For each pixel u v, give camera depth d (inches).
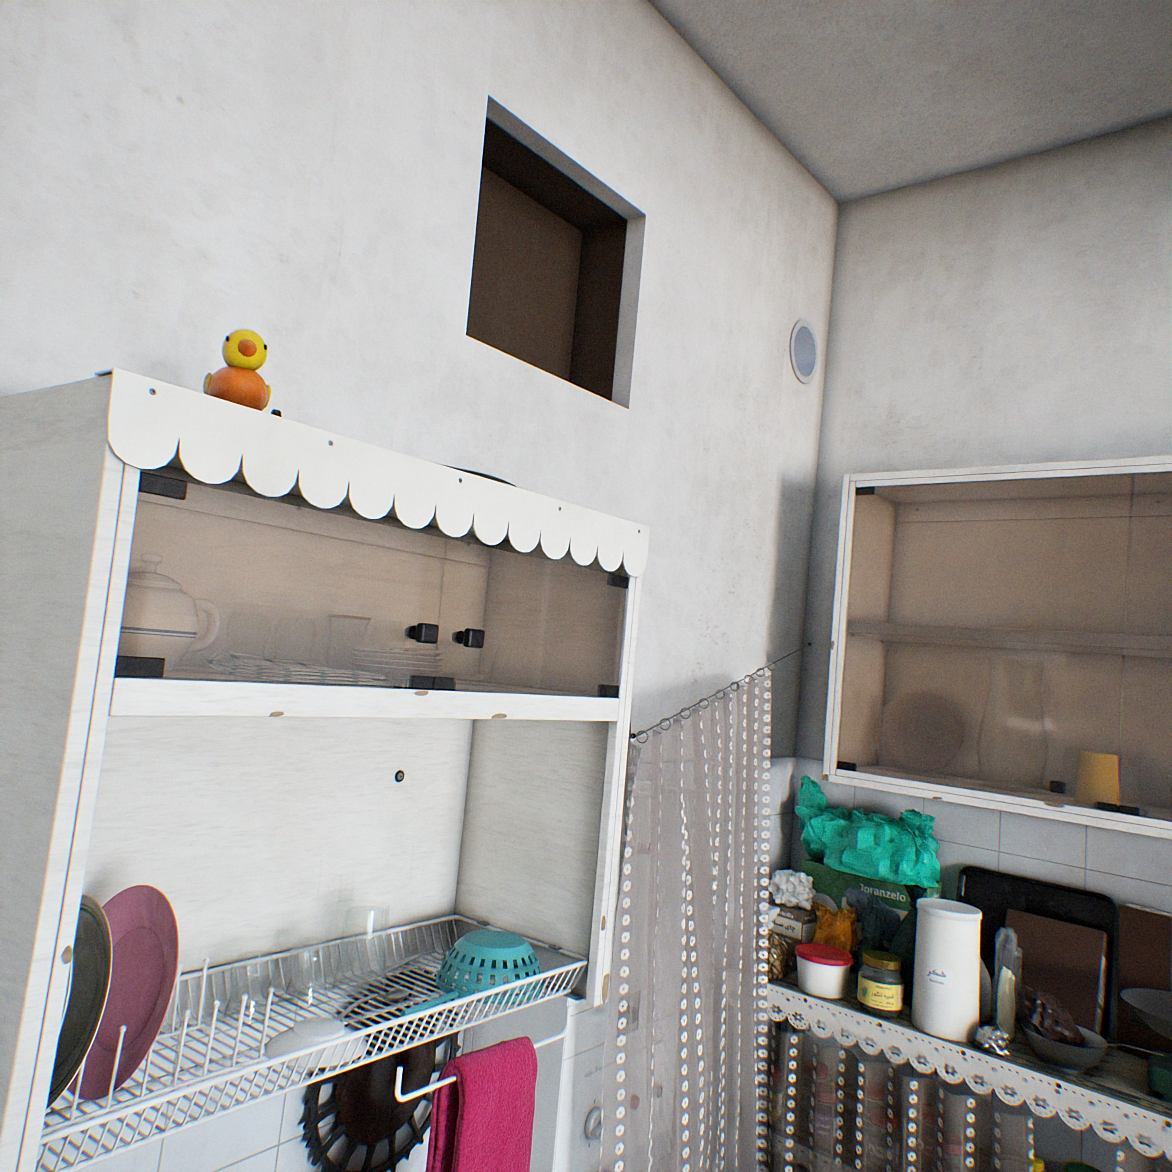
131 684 31.99
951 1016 73.55
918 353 95.11
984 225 92.73
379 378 55.13
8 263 40.37
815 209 98.14
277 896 50.05
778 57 79.77
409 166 56.58
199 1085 35.28
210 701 34.16
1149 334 83.21
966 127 87.41
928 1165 73.53
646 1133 58.04
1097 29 74.54
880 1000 76.64
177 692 33.21
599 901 52.61
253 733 48.65
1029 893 83.32
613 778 53.01
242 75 48.31
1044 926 79.55
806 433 98.19
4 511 35.27
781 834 95.22
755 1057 79.82
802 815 92.00
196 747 46.32
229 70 47.78
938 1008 73.91
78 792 30.85
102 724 31.32
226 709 34.64
